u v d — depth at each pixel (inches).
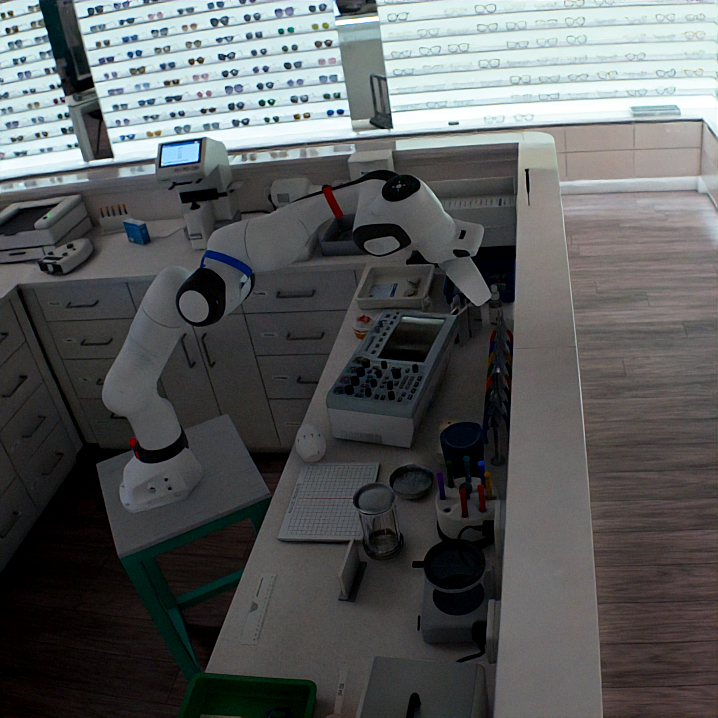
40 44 194.01
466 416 65.15
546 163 94.69
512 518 42.75
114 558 101.26
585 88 190.09
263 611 48.69
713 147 171.66
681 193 192.50
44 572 99.56
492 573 47.29
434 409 66.56
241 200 114.81
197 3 189.91
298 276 97.63
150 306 59.86
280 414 110.80
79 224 115.61
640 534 95.06
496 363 62.57
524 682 33.23
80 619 91.62
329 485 58.67
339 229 104.67
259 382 108.04
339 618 47.70
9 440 101.07
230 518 67.87
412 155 107.05
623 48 183.10
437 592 46.36
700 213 180.23
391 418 60.55
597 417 117.34
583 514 42.28
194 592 88.02
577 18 175.31
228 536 103.46
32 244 108.79
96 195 117.44
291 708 41.78
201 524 66.42
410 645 45.26
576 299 150.37
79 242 108.38
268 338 103.60
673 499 99.63
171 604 85.91
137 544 64.17
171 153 99.10
